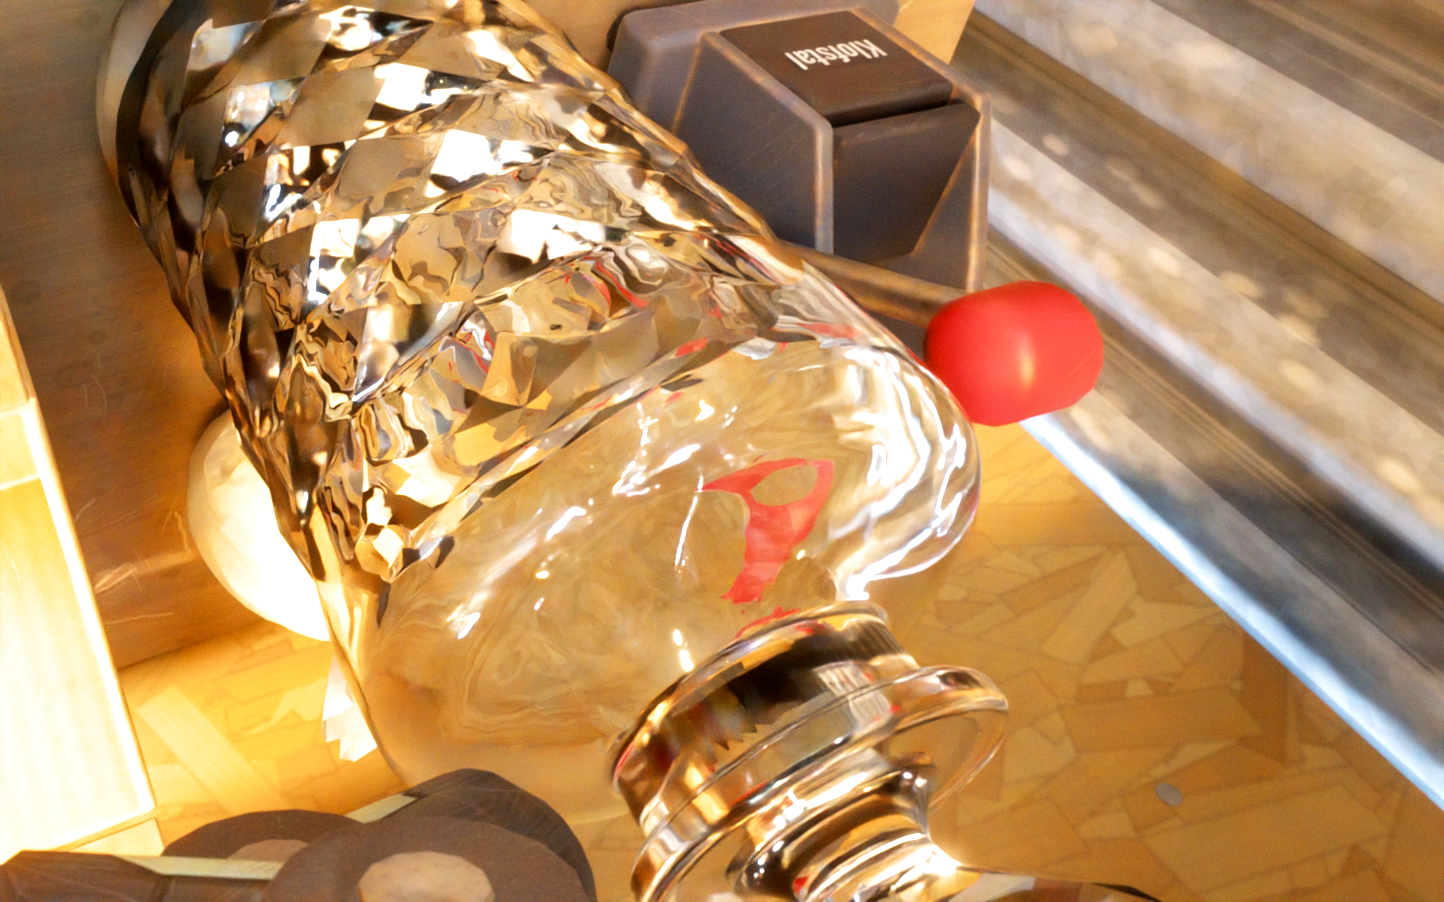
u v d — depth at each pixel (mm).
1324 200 406
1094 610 449
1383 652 431
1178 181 469
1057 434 535
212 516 326
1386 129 391
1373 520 430
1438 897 374
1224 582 477
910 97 285
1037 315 204
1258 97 420
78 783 280
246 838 114
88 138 281
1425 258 383
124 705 242
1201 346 460
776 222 290
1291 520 459
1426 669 422
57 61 265
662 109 312
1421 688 422
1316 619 448
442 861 81
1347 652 439
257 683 432
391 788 404
